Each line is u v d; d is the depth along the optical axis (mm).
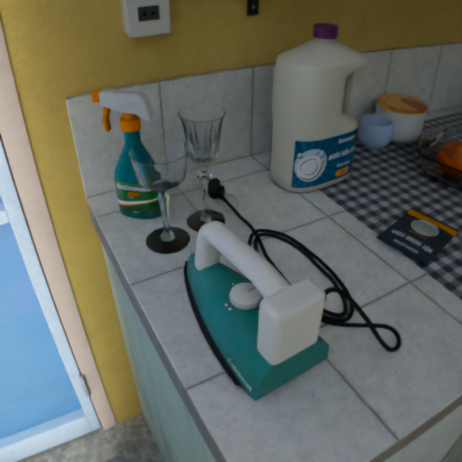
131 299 671
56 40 662
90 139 769
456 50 1135
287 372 471
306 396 486
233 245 492
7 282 880
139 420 1287
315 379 505
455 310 592
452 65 1160
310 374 510
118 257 685
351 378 505
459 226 757
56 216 826
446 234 728
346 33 937
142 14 677
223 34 800
